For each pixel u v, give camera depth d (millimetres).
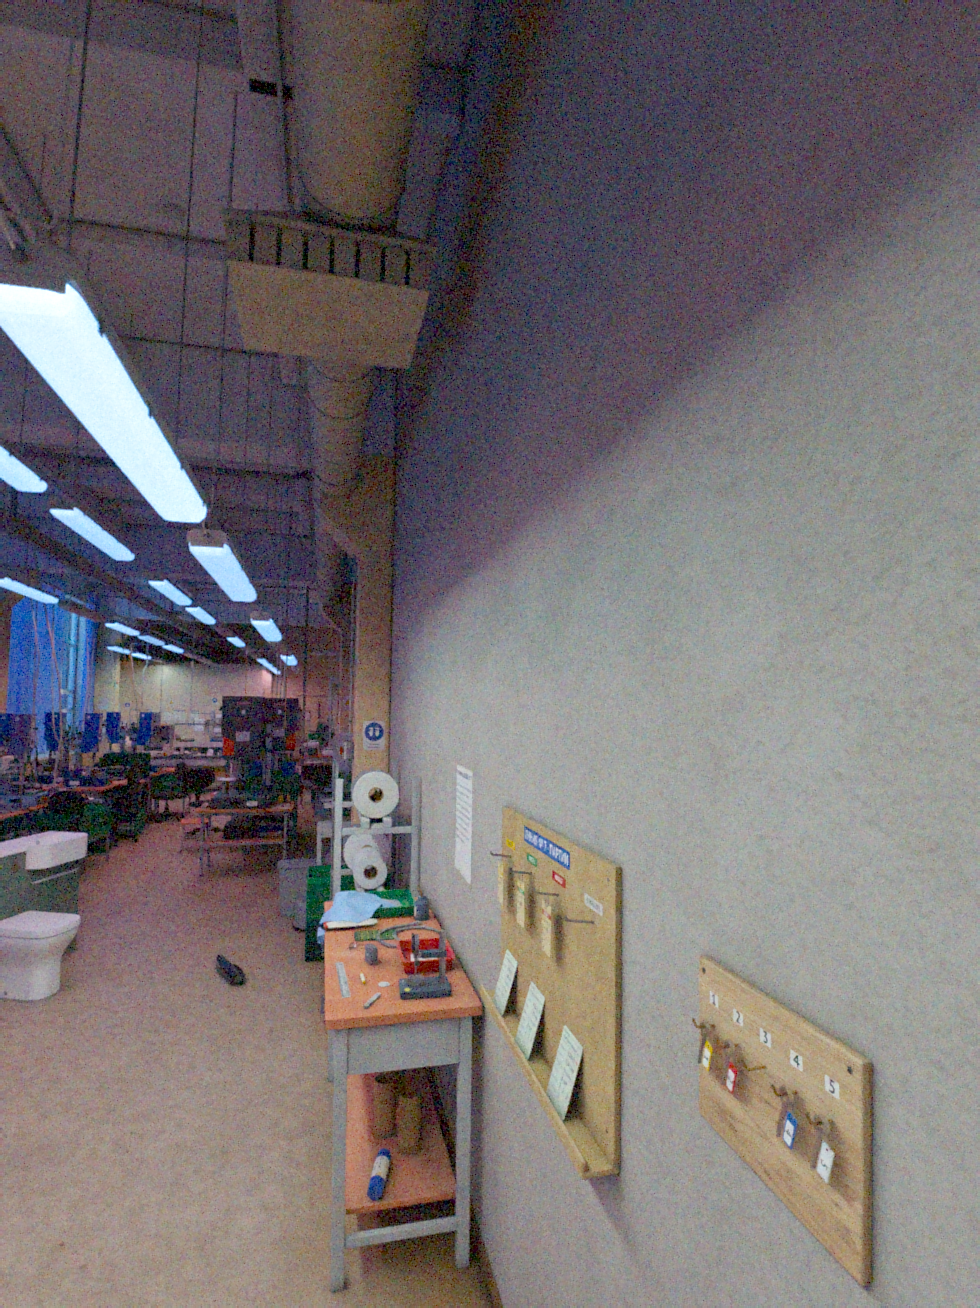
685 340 1045
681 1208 983
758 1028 805
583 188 1497
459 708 2721
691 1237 954
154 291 4662
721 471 941
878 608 665
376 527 5595
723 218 947
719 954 913
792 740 784
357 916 2965
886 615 655
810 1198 708
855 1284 660
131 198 3787
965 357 576
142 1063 3320
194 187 3708
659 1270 1039
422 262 2466
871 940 660
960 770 573
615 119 1329
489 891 2163
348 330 2728
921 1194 592
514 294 2057
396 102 1937
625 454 1251
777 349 826
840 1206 667
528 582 1835
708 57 992
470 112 2845
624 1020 1190
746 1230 833
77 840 4742
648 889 1118
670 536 1078
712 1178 910
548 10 1786
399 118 2008
